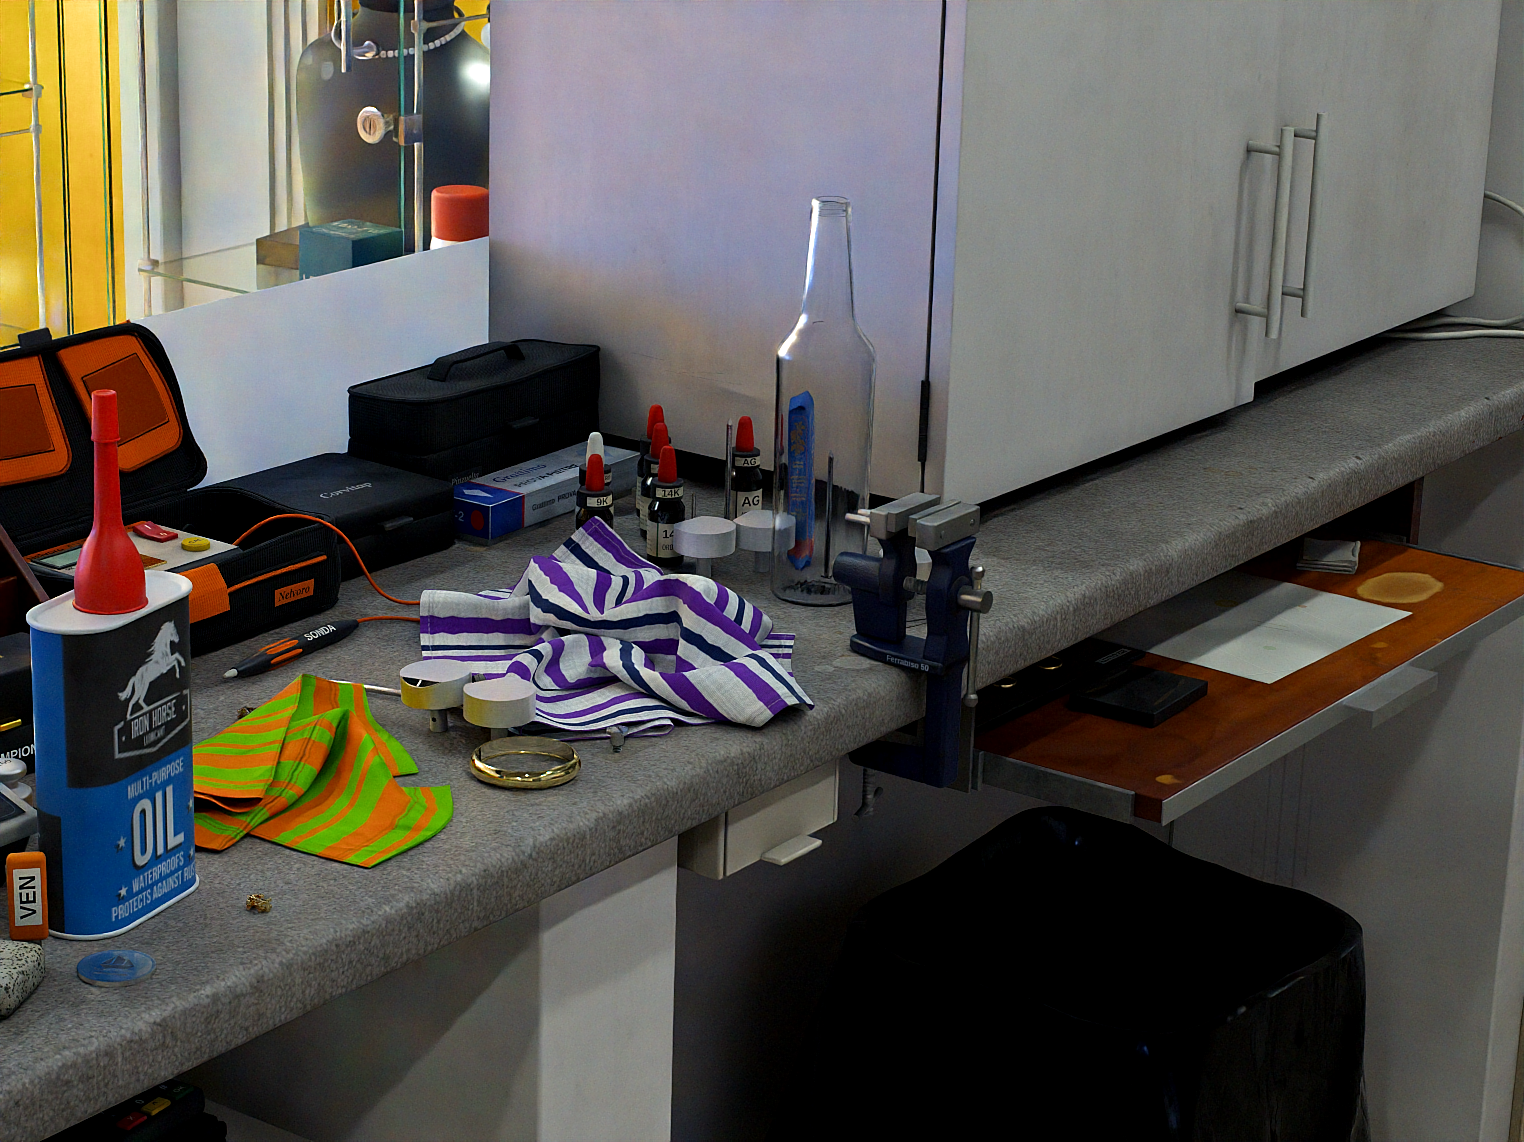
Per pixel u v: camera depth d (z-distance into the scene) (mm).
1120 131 2468
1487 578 2761
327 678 2095
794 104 2378
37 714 1686
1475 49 2961
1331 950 2934
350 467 2374
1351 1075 2954
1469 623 2649
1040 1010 2796
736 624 2084
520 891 1854
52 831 1698
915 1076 2877
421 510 2322
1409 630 2627
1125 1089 2760
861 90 2342
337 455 2402
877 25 2322
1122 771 2318
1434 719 3234
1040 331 2437
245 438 2402
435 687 1984
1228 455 2645
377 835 1847
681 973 2992
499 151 2546
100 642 1669
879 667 2144
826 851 3150
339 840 1840
